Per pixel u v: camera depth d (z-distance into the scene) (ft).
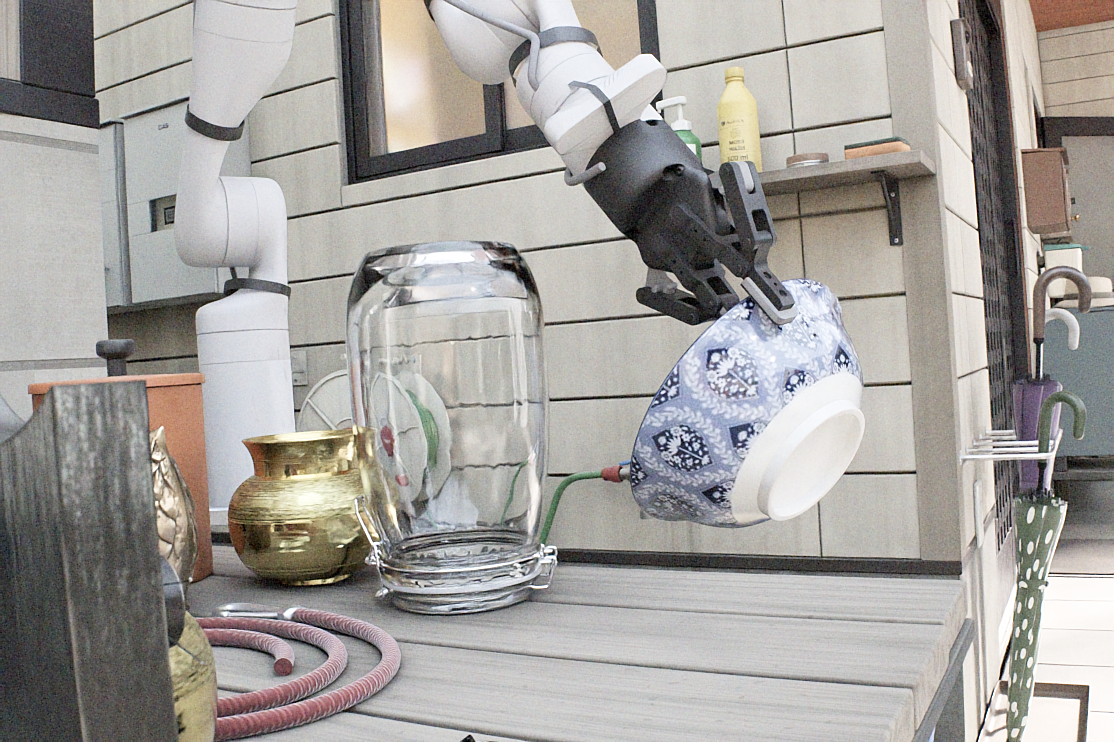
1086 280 5.994
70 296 2.909
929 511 5.492
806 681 1.350
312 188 7.626
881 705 1.232
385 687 1.450
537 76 2.387
